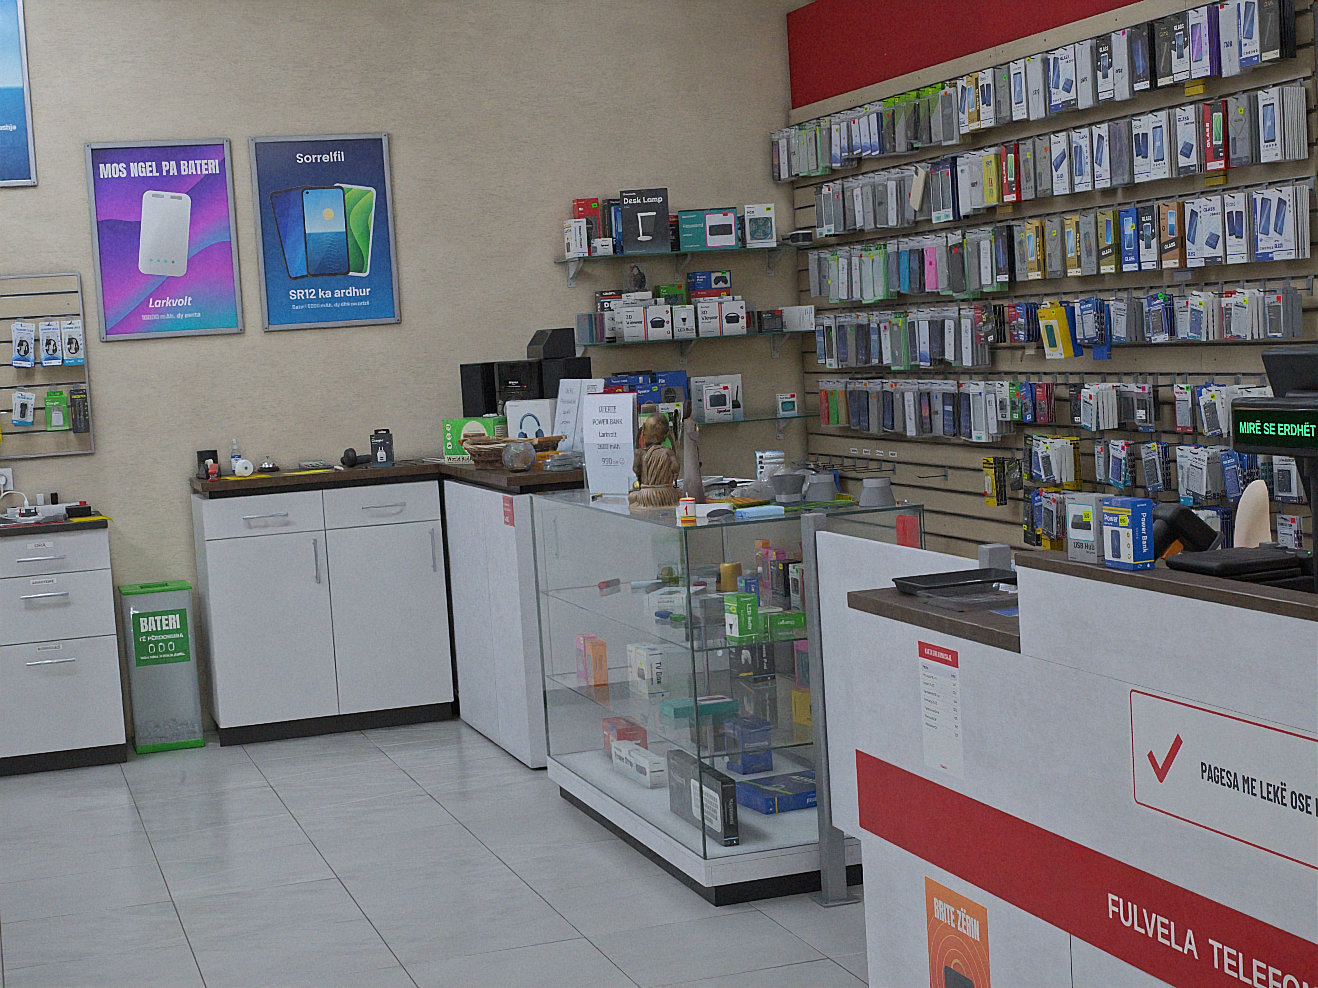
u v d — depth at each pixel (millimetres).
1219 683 2755
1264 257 5511
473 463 7791
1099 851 3097
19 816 6830
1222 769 2764
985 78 6886
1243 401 2767
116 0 7892
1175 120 5898
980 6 7120
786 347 8843
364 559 7899
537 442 7277
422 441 8370
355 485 7904
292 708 7845
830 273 8260
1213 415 5603
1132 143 6106
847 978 4641
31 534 7430
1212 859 2806
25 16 7790
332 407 8246
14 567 7418
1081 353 6463
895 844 3807
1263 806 2680
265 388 8158
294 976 4903
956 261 7198
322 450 8244
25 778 7453
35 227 7848
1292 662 2595
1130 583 2946
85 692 7522
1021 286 6978
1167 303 5890
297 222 8153
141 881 5882
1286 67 5489
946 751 3571
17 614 7430
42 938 5352
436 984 4778
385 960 4989
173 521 8076
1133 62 6019
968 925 3545
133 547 8033
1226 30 5593
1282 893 2656
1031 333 6698
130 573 8035
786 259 8820
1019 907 3357
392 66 8242
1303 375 2809
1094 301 6255
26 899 5755
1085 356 6618
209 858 6105
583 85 8494
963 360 7232
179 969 5012
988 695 3403
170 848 6260
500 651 7324
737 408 8672
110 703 7552
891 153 7739
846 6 8169
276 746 7775
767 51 8738
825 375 8640
